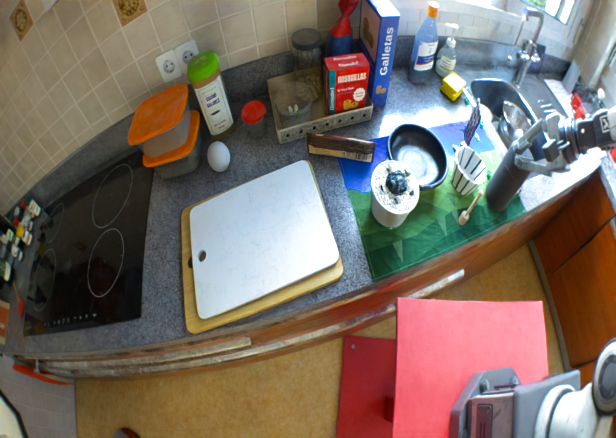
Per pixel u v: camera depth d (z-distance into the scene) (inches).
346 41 25.33
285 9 24.45
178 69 25.15
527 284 49.83
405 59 31.75
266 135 27.83
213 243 21.66
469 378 16.81
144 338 19.04
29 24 10.71
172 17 20.82
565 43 29.51
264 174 25.54
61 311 19.70
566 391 7.37
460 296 51.33
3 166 18.27
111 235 23.67
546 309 45.94
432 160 24.27
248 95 30.75
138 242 23.04
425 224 22.12
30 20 10.53
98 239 23.58
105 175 27.90
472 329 18.49
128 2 17.28
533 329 17.29
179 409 44.63
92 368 25.99
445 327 18.92
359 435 41.48
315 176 25.04
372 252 21.39
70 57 17.24
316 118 28.35
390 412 39.10
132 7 17.89
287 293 19.87
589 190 29.12
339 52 25.97
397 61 31.84
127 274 21.57
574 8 22.25
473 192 23.23
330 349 49.50
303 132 26.67
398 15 20.33
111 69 21.43
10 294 20.48
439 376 17.33
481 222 21.75
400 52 30.76
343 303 22.57
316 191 23.20
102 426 40.60
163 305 20.34
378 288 22.69
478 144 25.99
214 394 46.31
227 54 26.54
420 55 27.45
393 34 21.87
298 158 26.12
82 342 18.50
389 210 19.24
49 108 19.32
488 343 17.73
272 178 24.13
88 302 20.28
